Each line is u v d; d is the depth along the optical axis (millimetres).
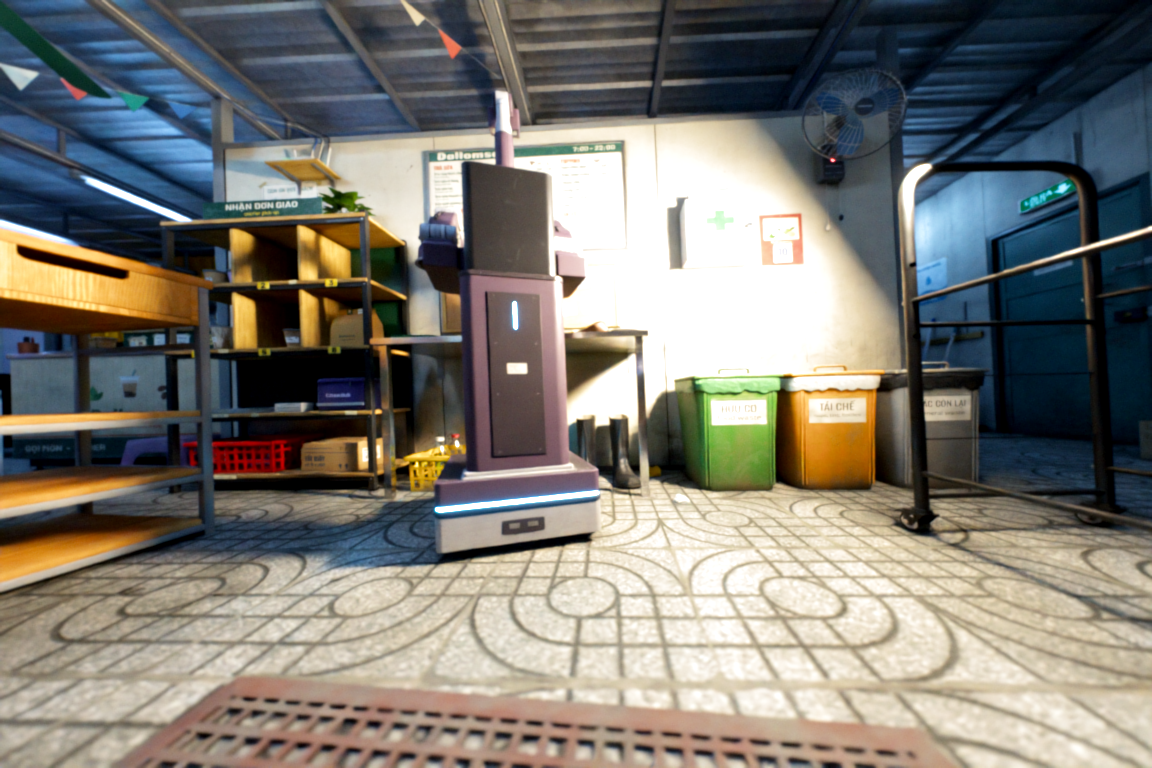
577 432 1595
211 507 1024
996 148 2636
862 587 666
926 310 3348
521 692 448
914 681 451
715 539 898
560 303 909
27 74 1605
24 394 2076
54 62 1428
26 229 3116
